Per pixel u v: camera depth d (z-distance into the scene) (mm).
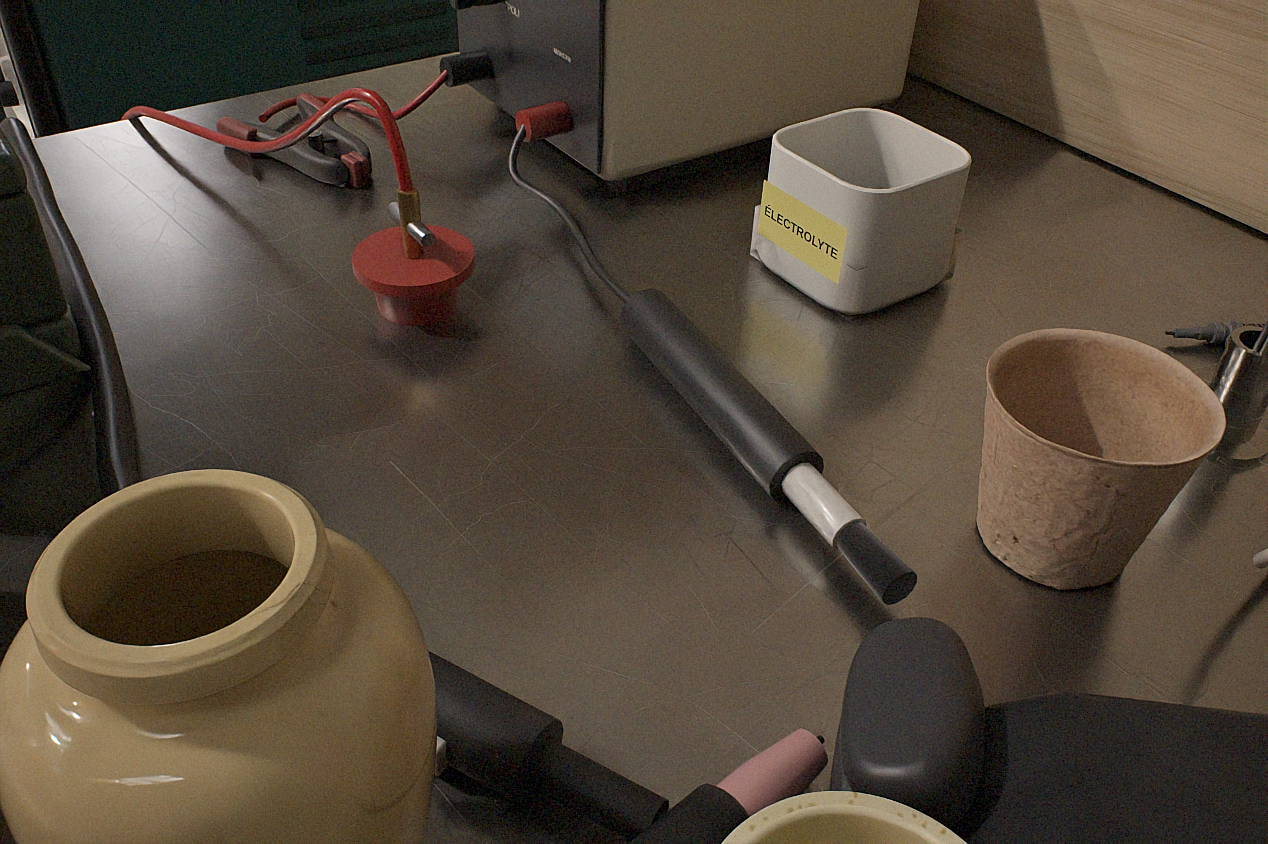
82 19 929
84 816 208
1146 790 282
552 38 619
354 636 234
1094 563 402
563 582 410
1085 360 427
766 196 564
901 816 248
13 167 412
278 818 214
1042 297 577
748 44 636
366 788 227
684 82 623
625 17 578
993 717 309
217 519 246
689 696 372
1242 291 589
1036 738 299
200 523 246
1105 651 393
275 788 213
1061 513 387
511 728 328
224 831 210
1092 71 690
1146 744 293
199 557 275
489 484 451
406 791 242
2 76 987
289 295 555
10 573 404
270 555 250
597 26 579
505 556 419
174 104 1009
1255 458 474
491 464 460
